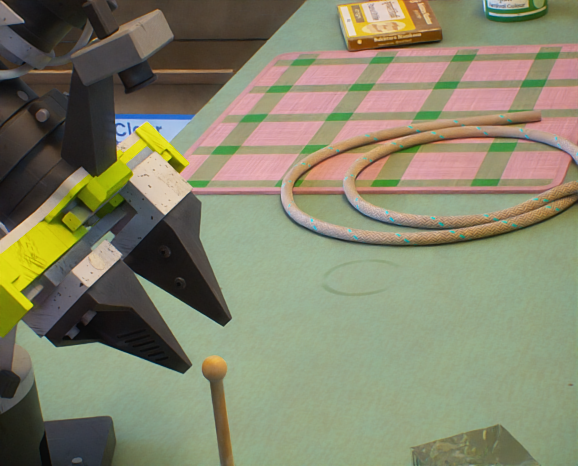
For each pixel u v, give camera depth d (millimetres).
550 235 1179
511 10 1654
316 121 1450
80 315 787
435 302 1103
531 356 1019
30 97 829
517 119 1380
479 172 1296
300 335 1082
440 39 1622
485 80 1496
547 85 1464
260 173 1350
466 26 1666
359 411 982
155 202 857
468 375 1006
